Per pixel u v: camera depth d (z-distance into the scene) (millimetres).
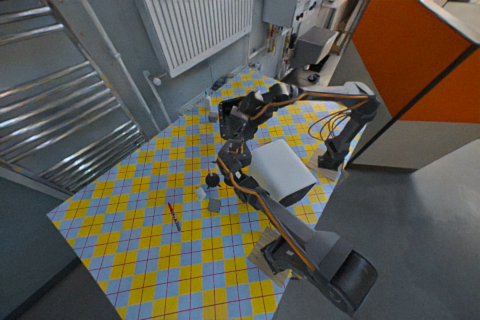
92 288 1375
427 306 1305
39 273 1233
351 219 1619
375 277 305
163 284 651
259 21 1594
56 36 714
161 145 1008
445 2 1745
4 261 1031
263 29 1699
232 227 753
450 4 4170
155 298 630
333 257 312
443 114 1246
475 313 1296
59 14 628
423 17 1204
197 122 1108
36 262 1173
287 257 499
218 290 638
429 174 1867
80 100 867
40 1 598
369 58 1672
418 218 1625
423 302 1315
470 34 967
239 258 690
